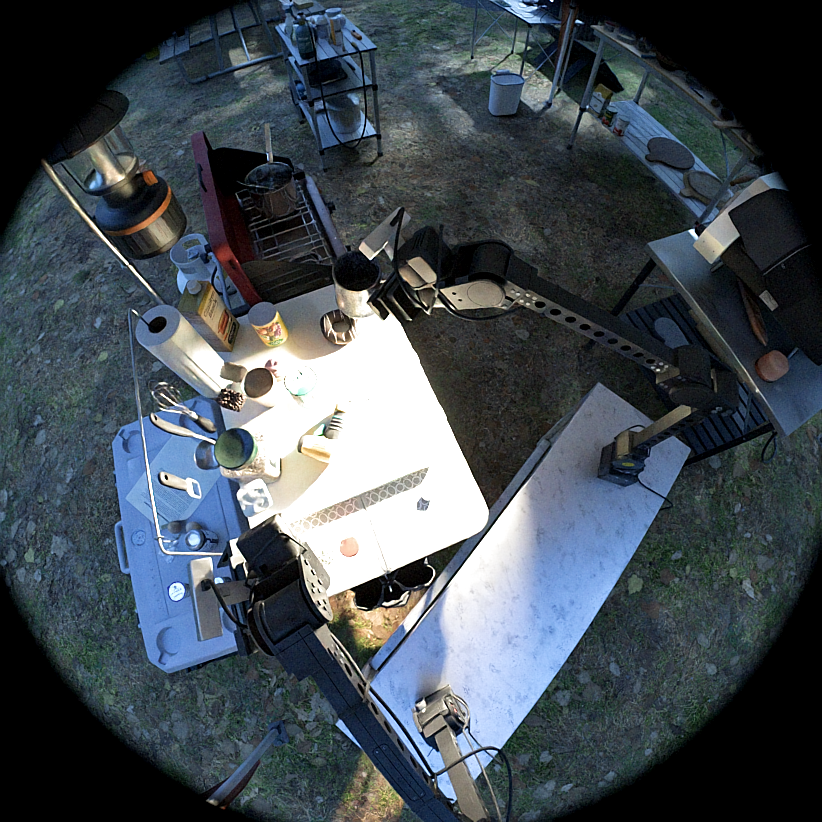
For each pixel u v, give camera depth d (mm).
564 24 2186
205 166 1050
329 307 1092
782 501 1619
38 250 2380
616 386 1868
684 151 2095
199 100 2988
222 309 974
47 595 1531
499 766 1287
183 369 844
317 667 371
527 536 1023
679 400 612
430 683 896
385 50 3199
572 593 964
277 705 1387
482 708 870
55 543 1624
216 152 1220
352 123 2358
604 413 1148
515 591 972
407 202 2366
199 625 391
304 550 485
